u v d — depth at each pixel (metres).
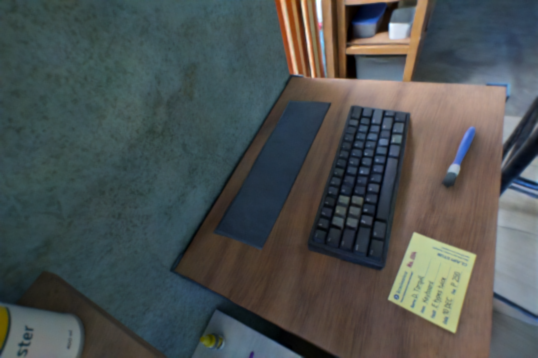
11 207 0.240
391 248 0.371
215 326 0.587
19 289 0.261
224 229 0.460
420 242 0.365
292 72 1.929
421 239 0.367
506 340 0.999
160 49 0.334
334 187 0.414
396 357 0.303
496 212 0.361
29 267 0.264
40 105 0.241
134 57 0.307
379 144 0.439
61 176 0.270
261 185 0.492
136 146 0.336
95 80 0.276
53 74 0.244
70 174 0.277
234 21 0.441
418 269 0.347
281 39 0.590
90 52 0.266
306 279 0.378
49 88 0.244
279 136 0.552
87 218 0.303
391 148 0.431
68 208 0.283
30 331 0.183
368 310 0.336
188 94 0.391
